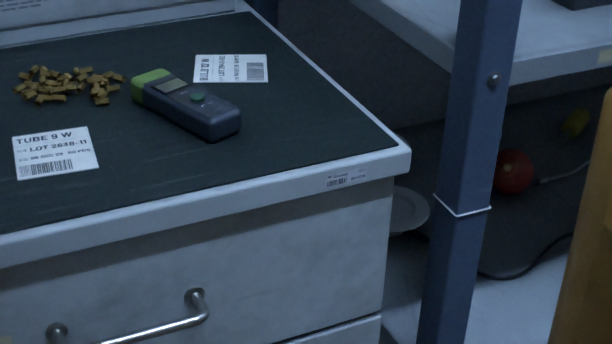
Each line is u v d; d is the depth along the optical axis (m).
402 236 1.209
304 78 0.857
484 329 1.048
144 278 0.705
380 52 1.383
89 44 0.916
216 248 0.722
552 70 0.794
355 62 1.371
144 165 0.707
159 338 0.746
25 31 0.911
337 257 0.791
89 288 0.685
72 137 0.740
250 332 0.791
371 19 1.342
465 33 0.755
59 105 0.794
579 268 0.498
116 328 0.719
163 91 0.767
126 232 0.661
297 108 0.801
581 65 0.808
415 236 1.189
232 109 0.745
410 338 1.031
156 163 0.710
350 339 0.856
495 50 0.748
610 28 0.841
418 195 1.239
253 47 0.919
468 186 0.821
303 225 0.753
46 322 0.683
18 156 0.711
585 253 0.490
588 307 0.498
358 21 1.334
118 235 0.660
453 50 0.786
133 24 0.963
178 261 0.712
